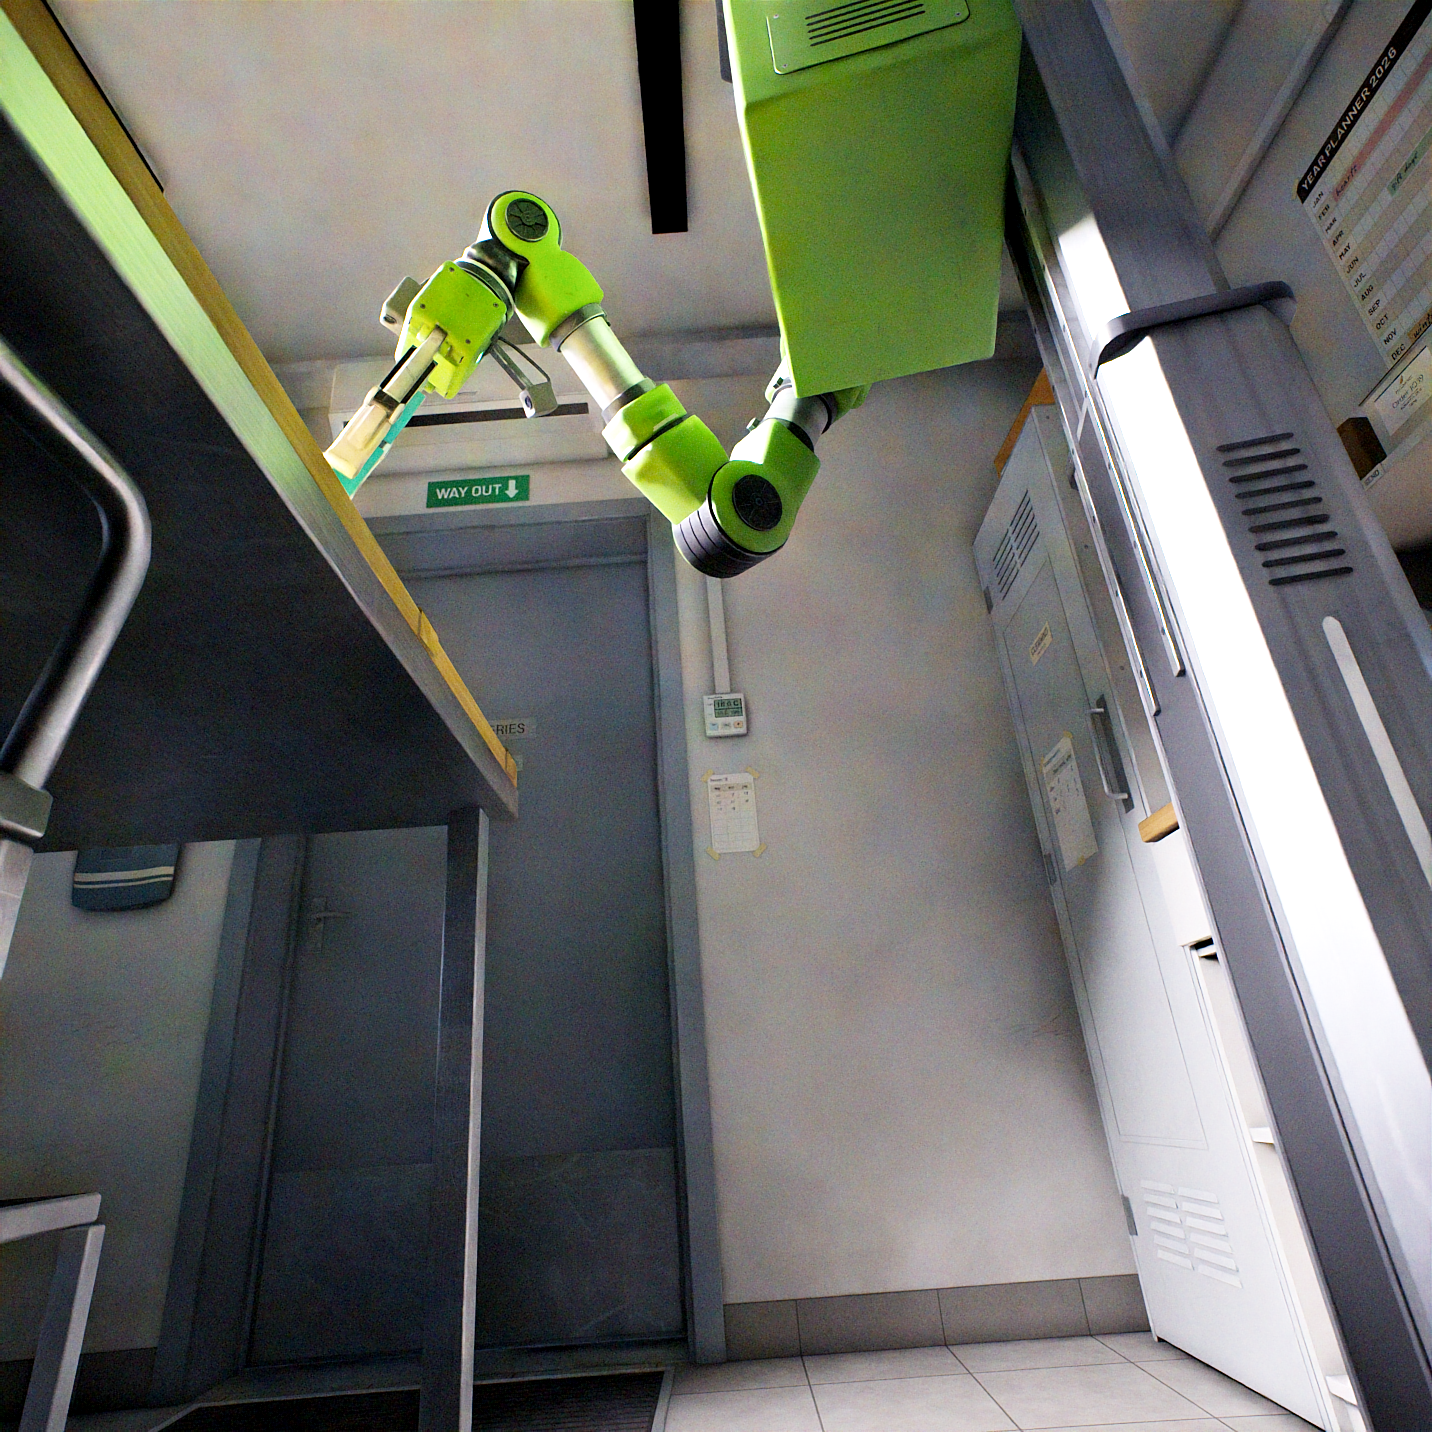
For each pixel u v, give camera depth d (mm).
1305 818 413
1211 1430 1305
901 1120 1980
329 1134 2186
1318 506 463
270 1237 2095
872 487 2703
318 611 625
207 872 2258
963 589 2546
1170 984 1580
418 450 2678
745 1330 1822
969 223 691
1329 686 426
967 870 2211
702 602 2550
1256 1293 1386
